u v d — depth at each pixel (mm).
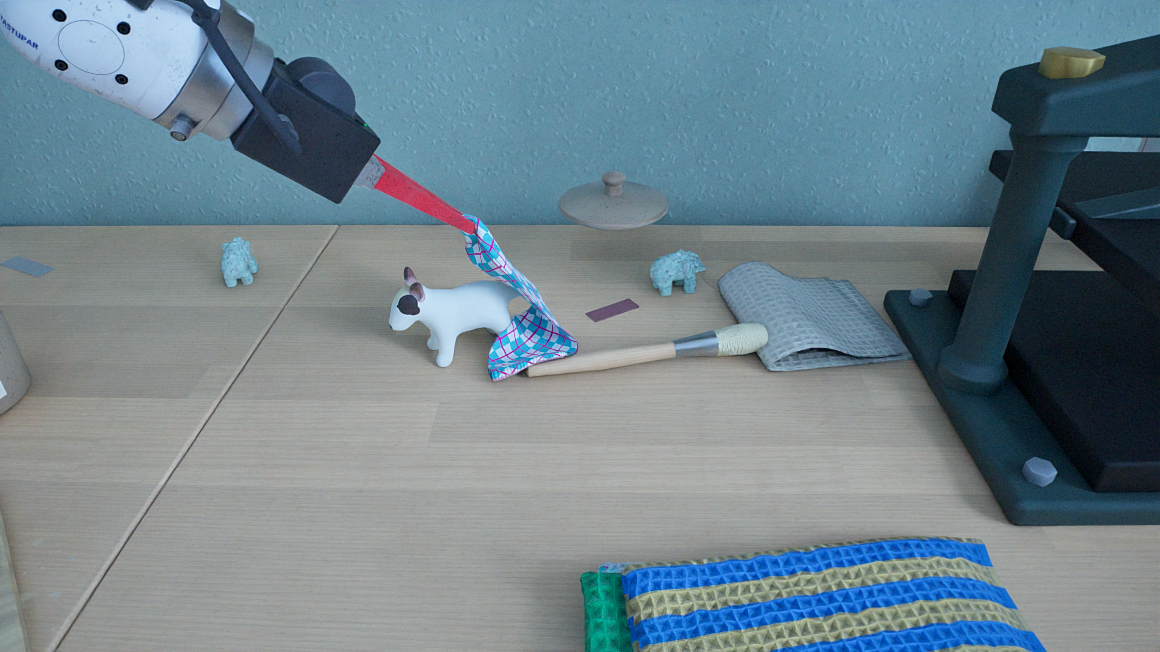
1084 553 430
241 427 535
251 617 401
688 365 593
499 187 822
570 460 503
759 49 735
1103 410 470
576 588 416
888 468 493
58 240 798
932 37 723
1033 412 508
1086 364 512
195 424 538
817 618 365
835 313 644
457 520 459
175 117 390
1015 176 455
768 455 505
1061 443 475
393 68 755
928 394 558
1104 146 776
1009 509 447
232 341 628
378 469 497
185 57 370
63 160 817
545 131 787
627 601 380
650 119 777
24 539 447
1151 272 402
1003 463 466
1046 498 440
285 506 470
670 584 379
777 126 776
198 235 803
